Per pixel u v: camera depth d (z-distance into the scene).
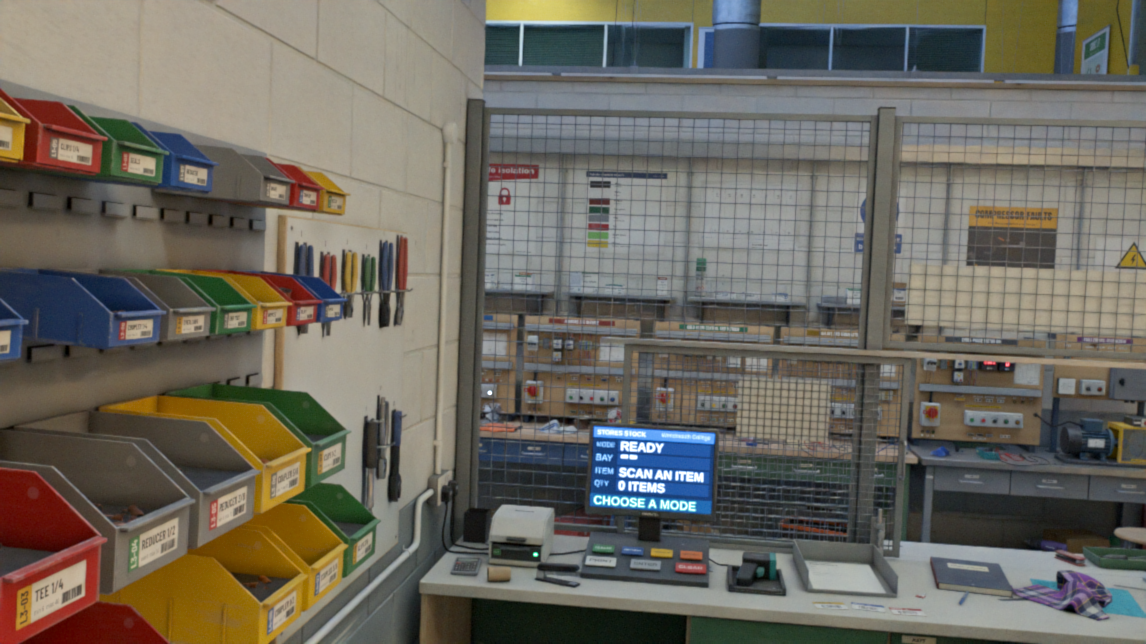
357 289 2.418
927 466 5.504
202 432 1.341
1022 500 6.062
